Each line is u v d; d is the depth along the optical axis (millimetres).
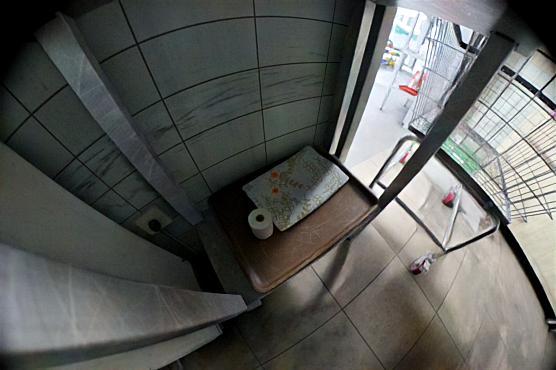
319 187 406
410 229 732
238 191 425
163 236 454
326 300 599
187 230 512
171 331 80
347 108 376
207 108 257
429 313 532
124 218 308
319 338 532
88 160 166
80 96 77
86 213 178
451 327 481
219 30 146
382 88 1850
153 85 163
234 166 427
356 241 709
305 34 206
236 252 333
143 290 77
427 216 769
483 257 626
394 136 1134
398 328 522
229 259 376
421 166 264
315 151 448
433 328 497
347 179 424
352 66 257
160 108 201
